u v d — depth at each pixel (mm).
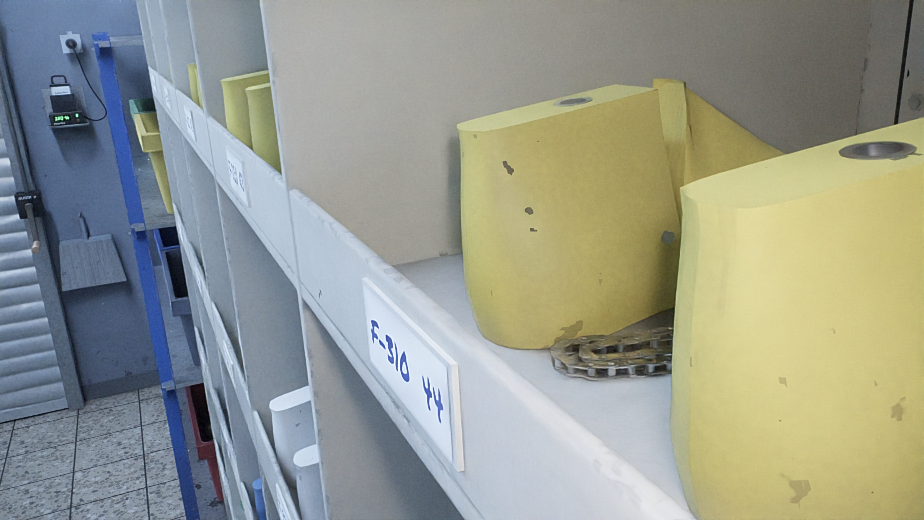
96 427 3276
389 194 451
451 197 468
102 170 3300
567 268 326
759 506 196
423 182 458
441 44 440
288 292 857
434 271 448
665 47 503
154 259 3484
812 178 190
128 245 3423
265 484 908
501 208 320
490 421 208
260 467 900
